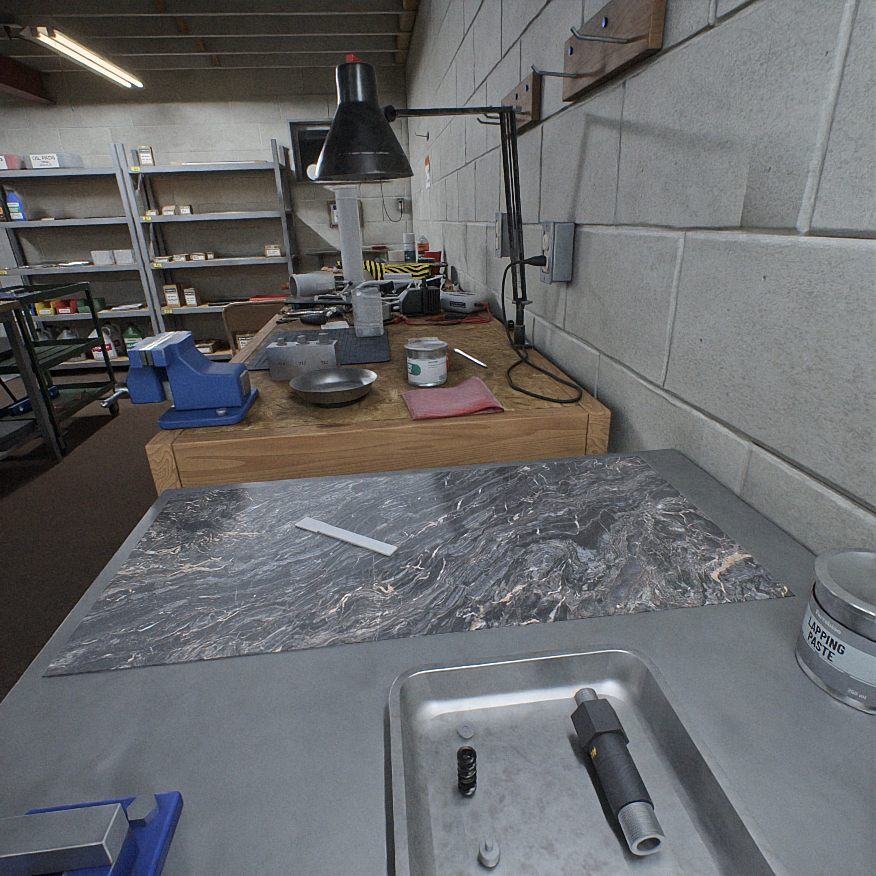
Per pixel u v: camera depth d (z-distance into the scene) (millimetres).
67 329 4682
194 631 418
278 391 1006
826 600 337
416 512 574
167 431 832
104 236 4738
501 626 411
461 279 2385
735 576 455
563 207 1055
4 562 2102
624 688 349
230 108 4475
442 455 838
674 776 296
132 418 3637
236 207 4763
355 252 2215
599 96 855
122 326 5044
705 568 467
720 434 611
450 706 343
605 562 480
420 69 3370
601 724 298
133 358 802
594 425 846
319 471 826
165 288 4595
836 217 437
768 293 519
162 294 4973
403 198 4836
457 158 2241
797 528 506
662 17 654
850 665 328
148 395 859
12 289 3333
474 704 344
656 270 721
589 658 352
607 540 512
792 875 252
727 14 546
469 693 347
